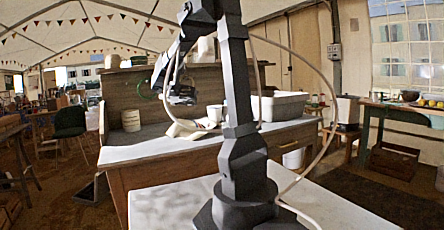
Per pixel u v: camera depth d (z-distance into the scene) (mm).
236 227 314
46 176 1958
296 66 3430
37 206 1344
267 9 3601
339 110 2128
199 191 501
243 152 329
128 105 1021
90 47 8309
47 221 1181
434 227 792
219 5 308
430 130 1605
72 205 1465
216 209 342
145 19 5483
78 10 4897
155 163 656
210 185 530
